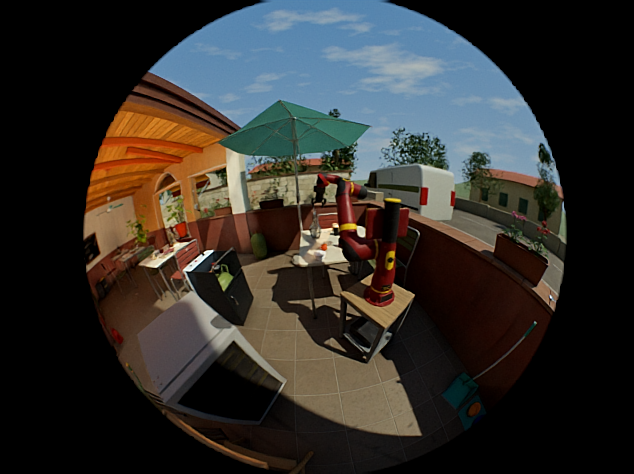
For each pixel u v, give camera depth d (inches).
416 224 55.27
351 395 22.39
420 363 26.86
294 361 34.27
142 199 71.43
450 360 22.57
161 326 9.84
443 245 39.79
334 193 199.36
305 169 289.20
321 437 9.27
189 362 7.46
